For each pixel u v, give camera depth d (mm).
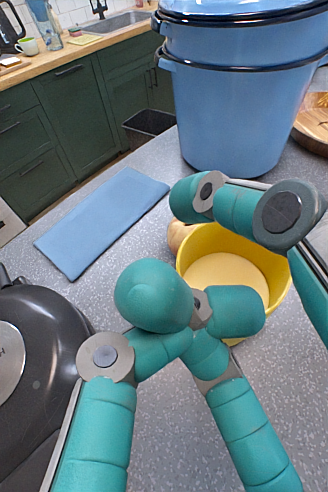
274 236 61
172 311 75
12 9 1287
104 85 1538
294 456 247
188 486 242
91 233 448
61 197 1900
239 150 422
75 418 62
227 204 83
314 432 256
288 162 524
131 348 81
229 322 96
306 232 54
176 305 76
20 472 186
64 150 1613
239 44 277
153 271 75
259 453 83
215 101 355
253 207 71
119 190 506
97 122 1685
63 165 1681
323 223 51
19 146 1369
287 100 345
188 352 96
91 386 69
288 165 519
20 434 192
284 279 236
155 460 257
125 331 89
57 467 54
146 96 1865
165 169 544
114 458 56
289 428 261
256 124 373
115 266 414
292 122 405
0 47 1330
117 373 73
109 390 68
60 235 454
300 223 55
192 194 104
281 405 275
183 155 532
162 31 331
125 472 58
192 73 339
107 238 437
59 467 53
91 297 386
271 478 79
